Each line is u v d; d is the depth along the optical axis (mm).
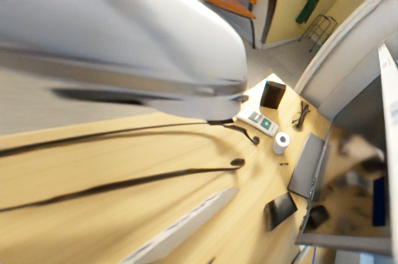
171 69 118
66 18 99
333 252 268
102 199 186
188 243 189
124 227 182
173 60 115
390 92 139
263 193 240
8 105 628
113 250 177
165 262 182
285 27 1581
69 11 98
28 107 635
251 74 1163
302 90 561
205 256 190
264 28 1285
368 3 358
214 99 143
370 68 461
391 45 410
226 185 217
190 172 193
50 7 97
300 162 367
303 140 441
